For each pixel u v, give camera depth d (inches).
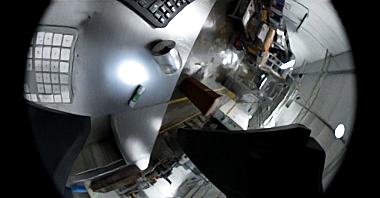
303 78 176.18
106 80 5.00
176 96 81.20
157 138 107.02
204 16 7.47
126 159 13.06
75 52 2.34
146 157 19.78
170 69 6.86
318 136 47.80
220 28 64.32
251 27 64.44
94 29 2.64
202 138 2.03
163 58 5.85
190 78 78.13
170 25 6.09
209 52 75.51
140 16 4.19
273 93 503.23
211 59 84.95
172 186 402.14
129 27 4.20
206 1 6.26
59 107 2.22
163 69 6.92
